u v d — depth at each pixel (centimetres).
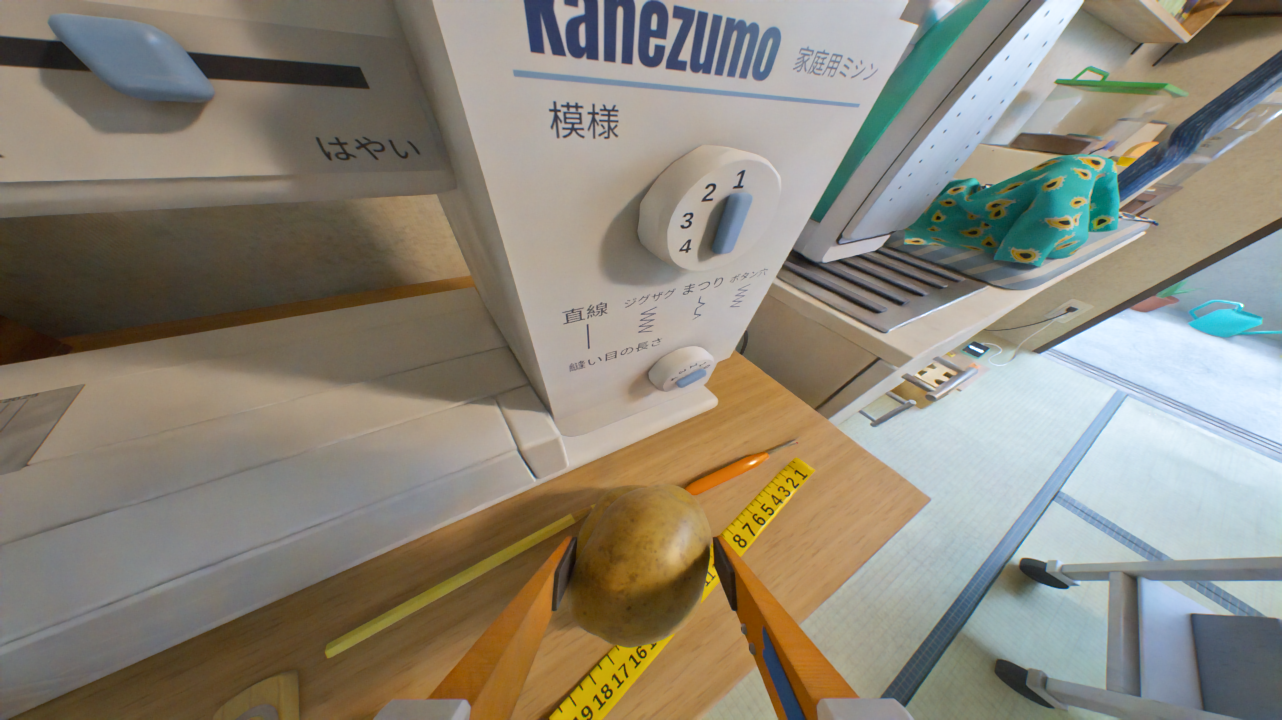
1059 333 137.3
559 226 8.6
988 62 20.5
